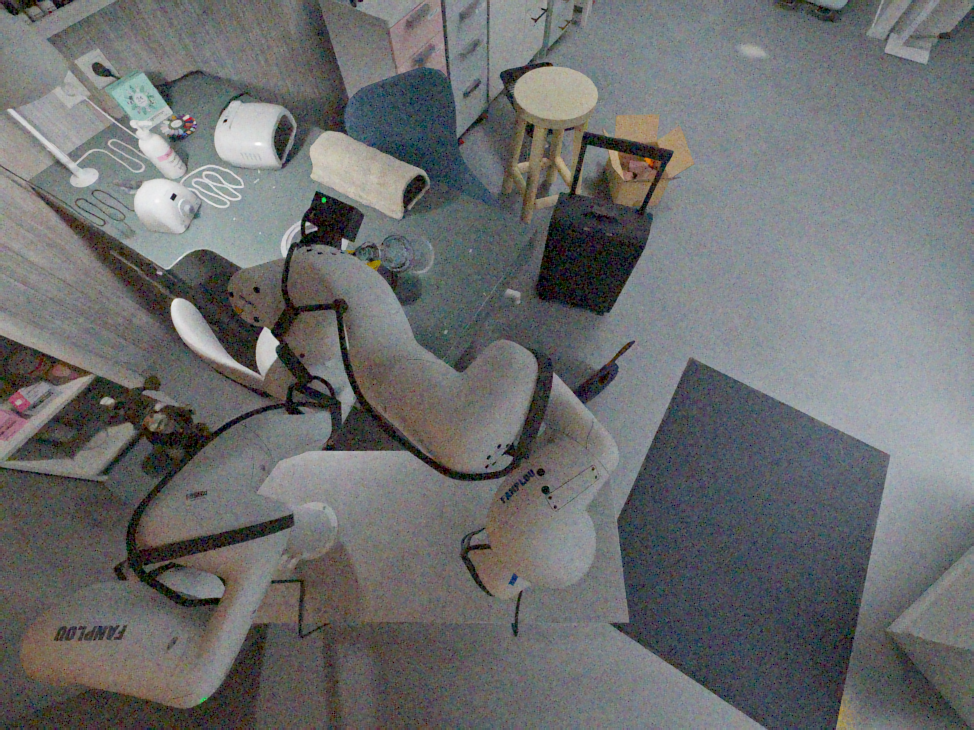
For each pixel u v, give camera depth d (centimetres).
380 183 111.4
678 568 149.8
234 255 109.7
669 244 212.6
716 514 157.5
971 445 169.1
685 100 260.6
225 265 117.0
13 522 109.5
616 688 135.6
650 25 295.3
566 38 288.7
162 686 35.4
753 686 135.3
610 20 298.0
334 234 56.2
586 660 138.8
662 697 134.6
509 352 37.1
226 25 146.4
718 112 255.8
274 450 49.4
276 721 132.1
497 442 35.4
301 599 86.1
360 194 117.5
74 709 77.6
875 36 288.3
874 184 230.2
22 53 66.0
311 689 135.5
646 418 173.9
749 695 134.4
